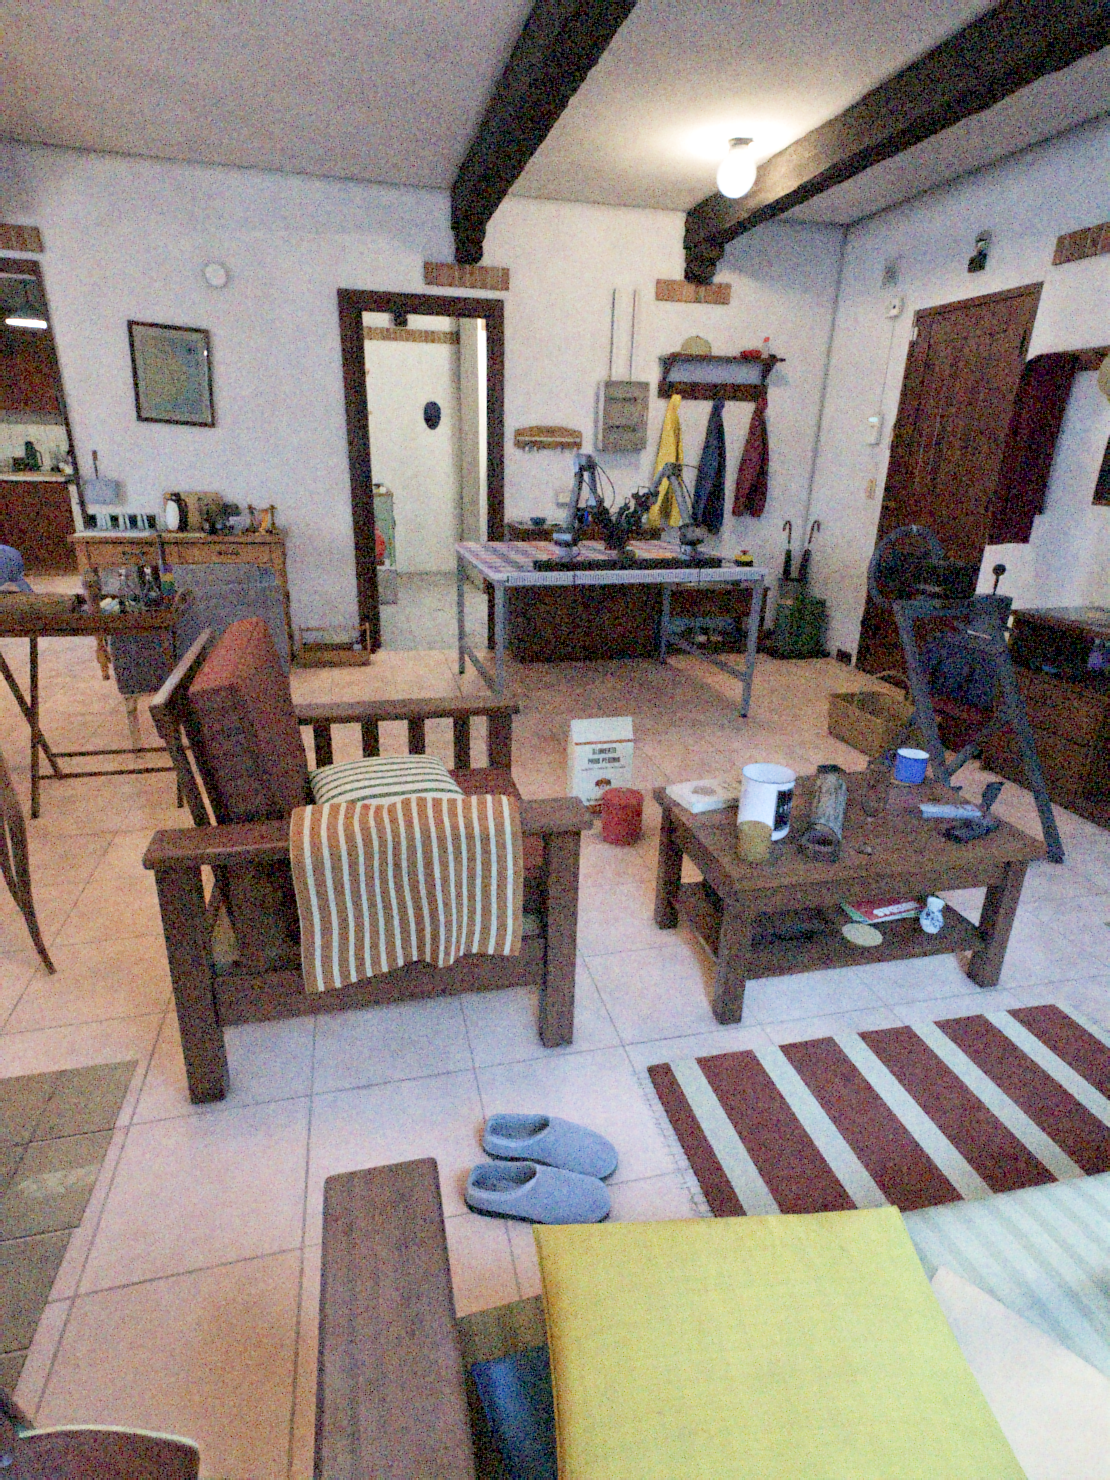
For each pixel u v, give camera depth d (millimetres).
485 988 1822
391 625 6142
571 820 1674
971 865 2012
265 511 4535
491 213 4206
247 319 4515
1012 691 2933
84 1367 1253
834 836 1946
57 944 2250
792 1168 1598
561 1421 669
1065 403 3611
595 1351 690
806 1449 609
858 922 2197
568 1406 667
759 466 5285
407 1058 1861
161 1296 1352
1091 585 3570
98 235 4243
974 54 2677
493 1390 774
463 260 4588
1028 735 2901
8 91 3471
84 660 4996
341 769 2097
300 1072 1815
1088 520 3567
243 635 1908
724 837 1998
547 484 5201
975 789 3414
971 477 4217
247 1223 1473
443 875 1622
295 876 1532
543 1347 800
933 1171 1603
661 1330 694
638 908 2478
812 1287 722
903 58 2944
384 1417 654
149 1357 1266
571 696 4531
